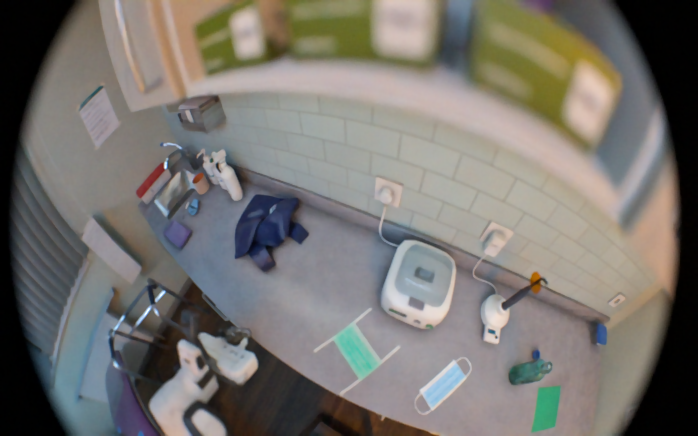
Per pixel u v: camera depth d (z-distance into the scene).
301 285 0.645
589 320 0.398
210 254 0.719
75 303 0.440
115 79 0.491
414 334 0.540
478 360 0.465
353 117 0.481
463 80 0.120
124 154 0.752
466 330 0.525
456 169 0.441
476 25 0.081
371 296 0.616
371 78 0.116
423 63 0.110
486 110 0.093
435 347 0.510
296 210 0.824
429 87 0.104
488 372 0.437
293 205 0.757
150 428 0.402
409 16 0.090
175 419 0.190
